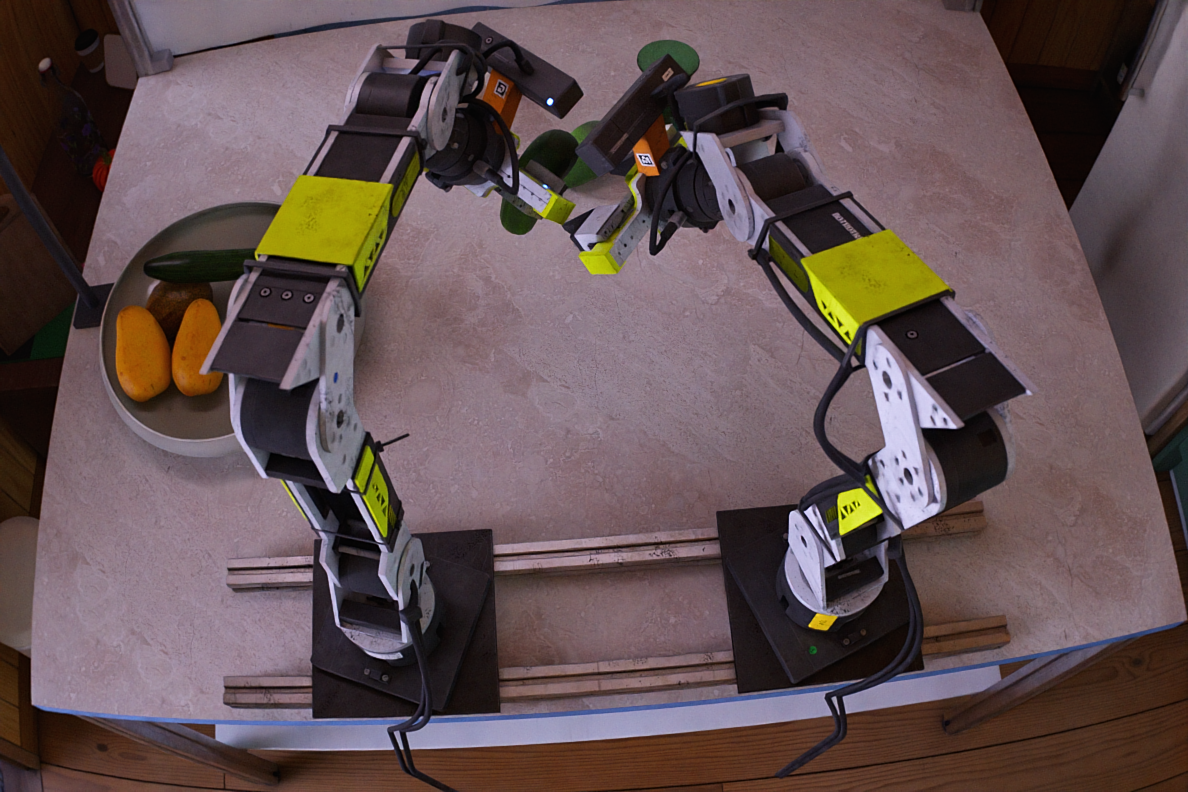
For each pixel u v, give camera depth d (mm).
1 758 1510
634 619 987
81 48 1811
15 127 1728
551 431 1083
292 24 1381
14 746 1542
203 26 1345
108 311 1076
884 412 598
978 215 1219
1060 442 1071
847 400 1098
